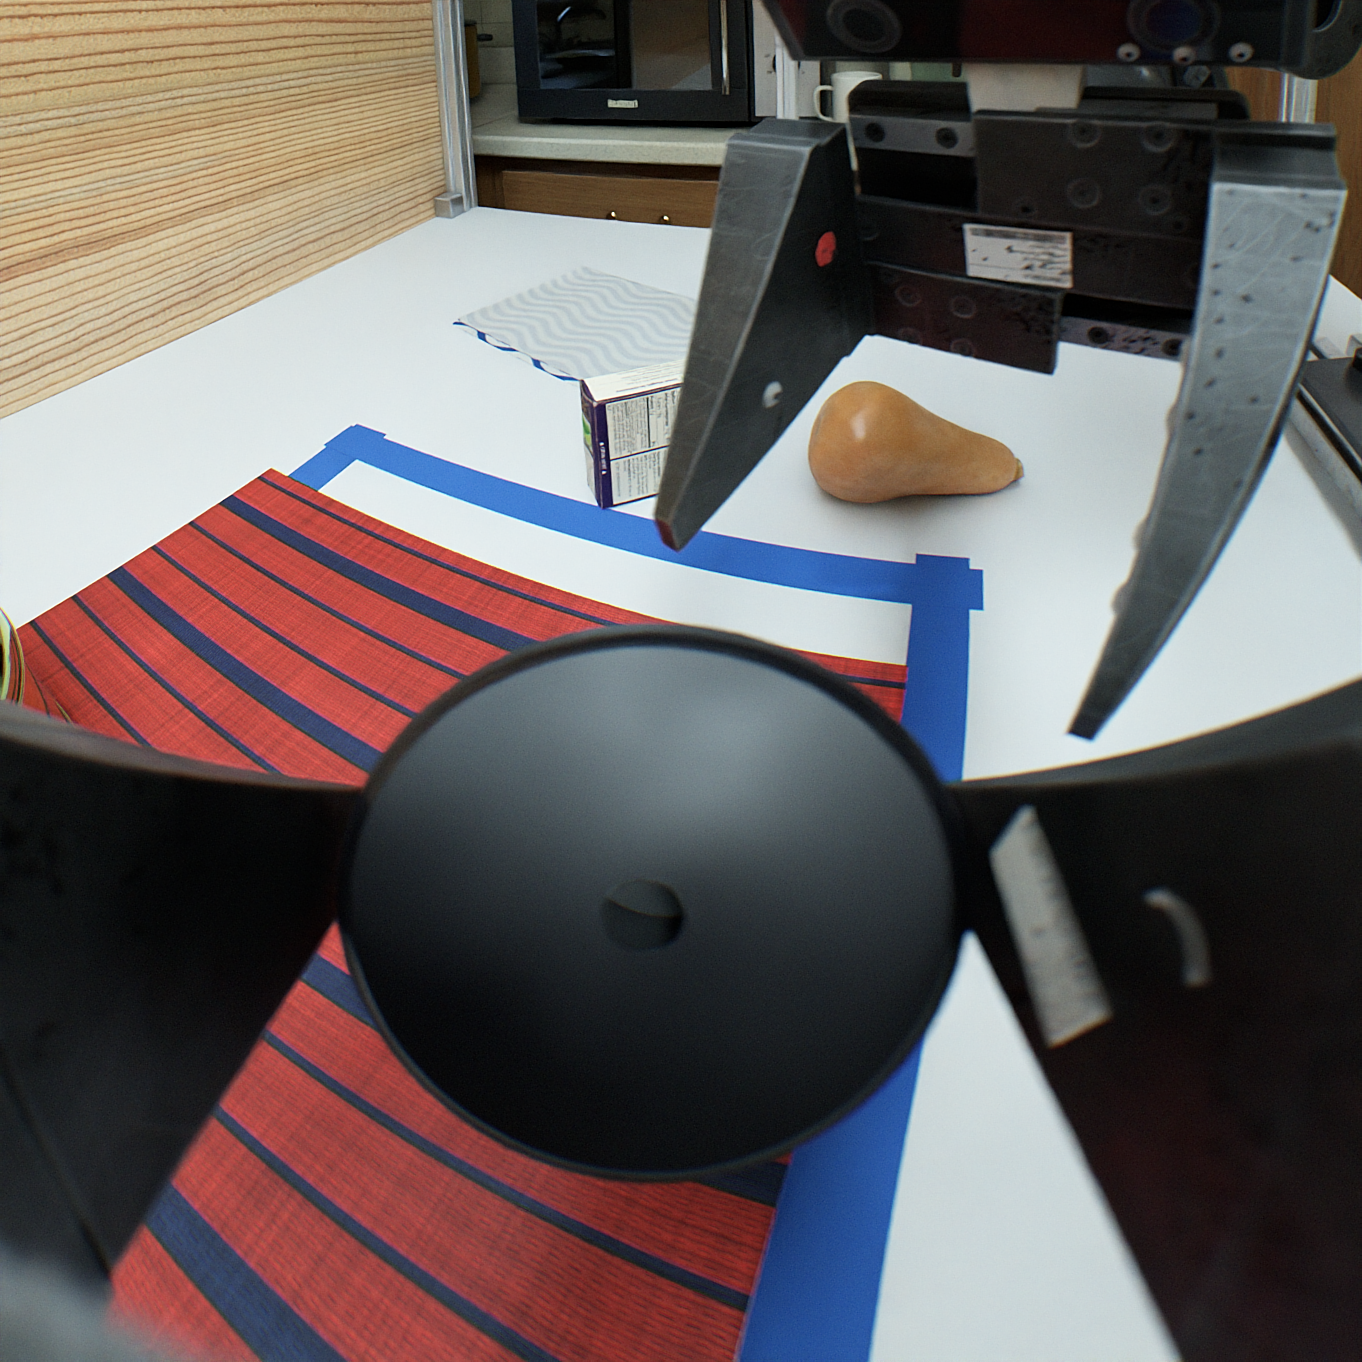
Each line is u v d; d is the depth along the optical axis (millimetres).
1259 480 86
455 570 284
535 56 1219
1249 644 154
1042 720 163
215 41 573
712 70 1106
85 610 218
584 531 316
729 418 137
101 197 463
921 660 209
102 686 178
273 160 634
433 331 554
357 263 711
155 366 467
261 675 207
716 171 1072
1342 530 184
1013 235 146
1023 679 185
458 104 877
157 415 400
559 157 1124
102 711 166
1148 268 123
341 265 704
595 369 484
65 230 432
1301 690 120
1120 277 128
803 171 153
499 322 566
